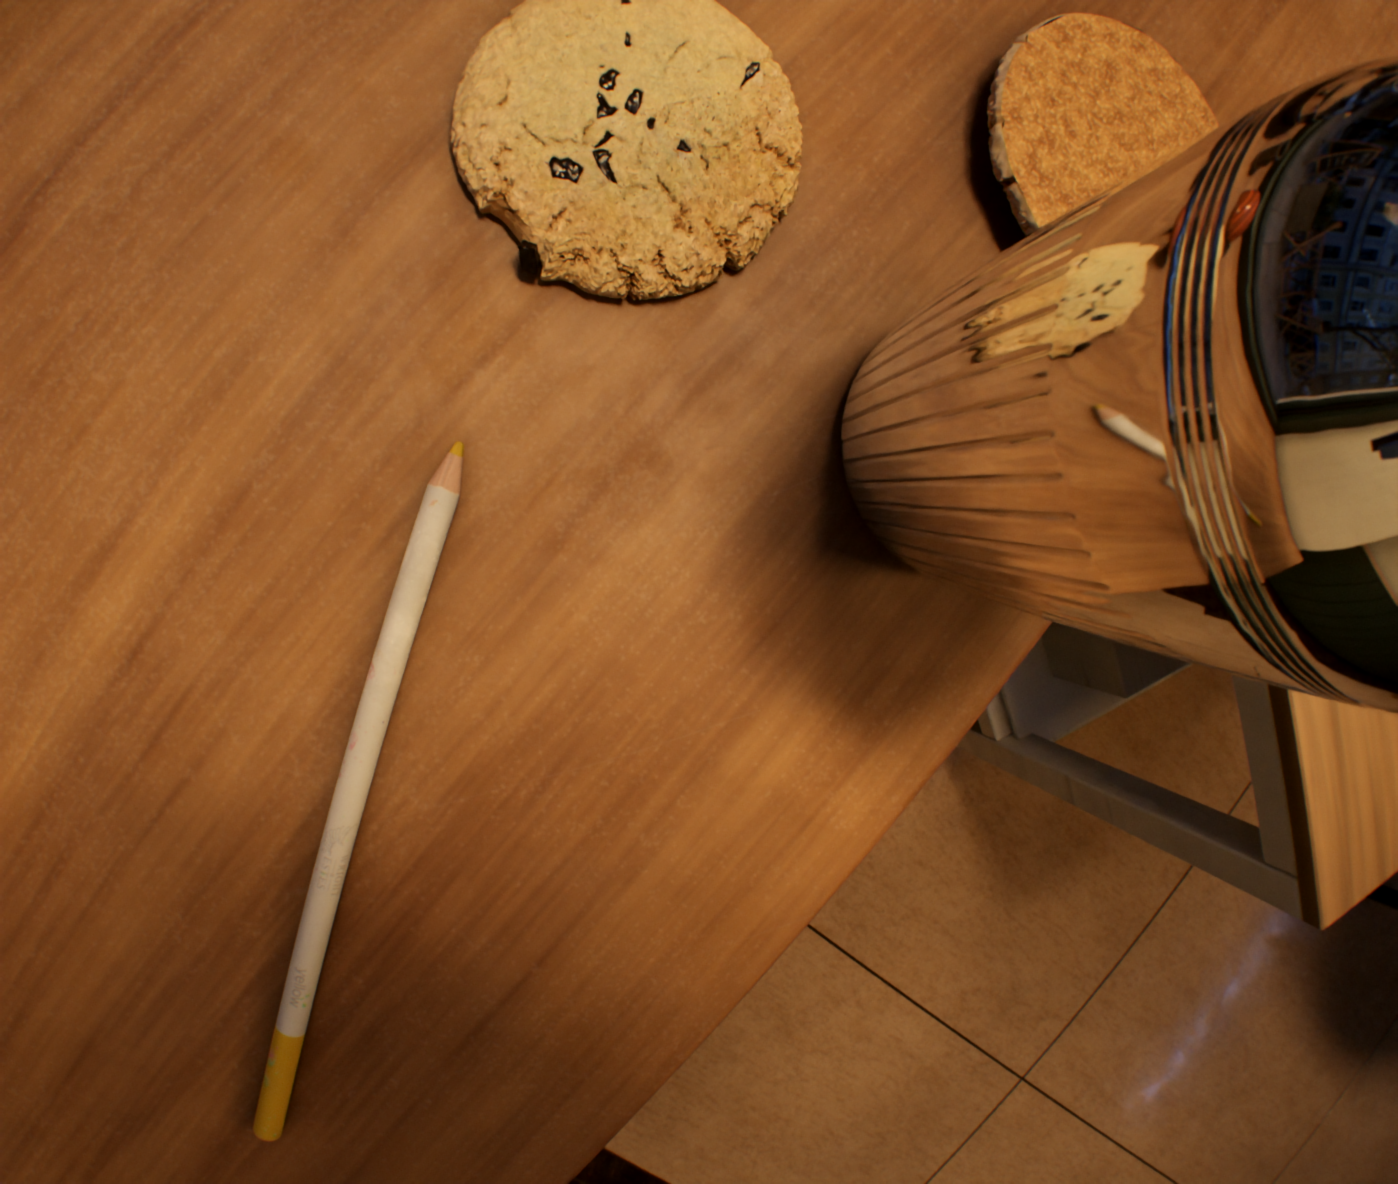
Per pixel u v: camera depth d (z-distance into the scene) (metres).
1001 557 0.157
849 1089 0.912
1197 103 0.231
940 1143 0.947
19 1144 0.208
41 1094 0.208
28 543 0.196
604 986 0.237
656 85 0.201
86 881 0.206
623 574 0.226
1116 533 0.117
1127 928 0.965
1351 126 0.076
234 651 0.209
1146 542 0.111
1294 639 0.095
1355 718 0.399
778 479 0.232
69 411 0.195
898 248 0.232
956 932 0.915
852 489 0.223
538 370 0.217
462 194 0.208
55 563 0.198
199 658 0.208
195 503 0.204
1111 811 0.598
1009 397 0.135
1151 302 0.100
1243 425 0.087
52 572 0.198
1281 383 0.082
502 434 0.217
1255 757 0.429
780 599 0.235
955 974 0.922
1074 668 0.694
